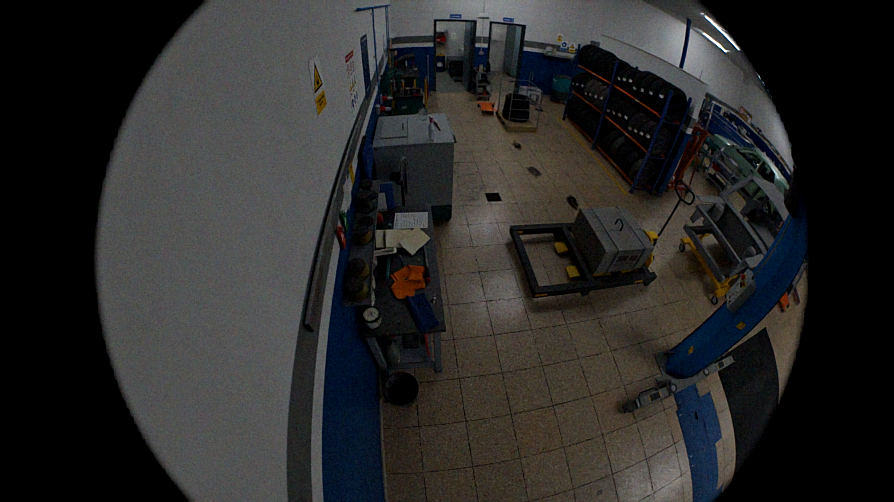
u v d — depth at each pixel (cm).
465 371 257.4
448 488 188.3
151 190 31.3
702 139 379.6
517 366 261.0
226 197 57.6
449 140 302.6
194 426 34.5
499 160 501.8
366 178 242.8
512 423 225.5
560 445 210.5
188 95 36.9
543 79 738.0
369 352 220.1
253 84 64.1
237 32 47.5
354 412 151.3
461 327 287.6
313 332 111.0
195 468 28.6
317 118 126.1
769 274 127.0
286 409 75.9
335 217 159.0
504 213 404.4
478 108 675.9
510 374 255.8
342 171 167.3
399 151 299.8
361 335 184.0
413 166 316.5
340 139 172.4
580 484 185.2
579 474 191.4
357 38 210.3
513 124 587.3
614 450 202.3
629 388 241.2
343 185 179.3
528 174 475.5
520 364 262.3
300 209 107.5
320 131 131.8
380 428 212.6
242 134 62.7
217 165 52.8
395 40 616.5
